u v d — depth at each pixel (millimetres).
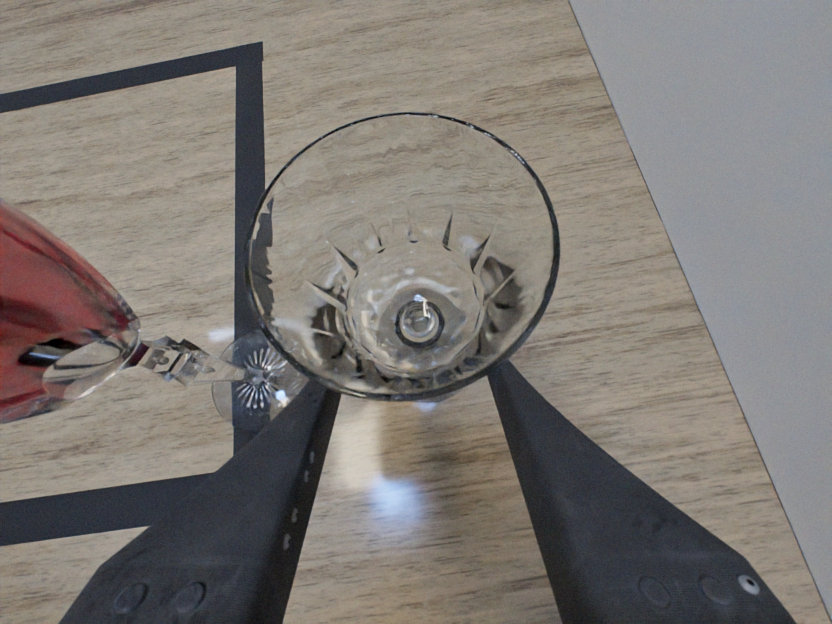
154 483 241
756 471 214
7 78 378
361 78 336
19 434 260
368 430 240
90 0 406
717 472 216
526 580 208
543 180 287
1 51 392
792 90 166
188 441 248
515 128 304
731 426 223
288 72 346
